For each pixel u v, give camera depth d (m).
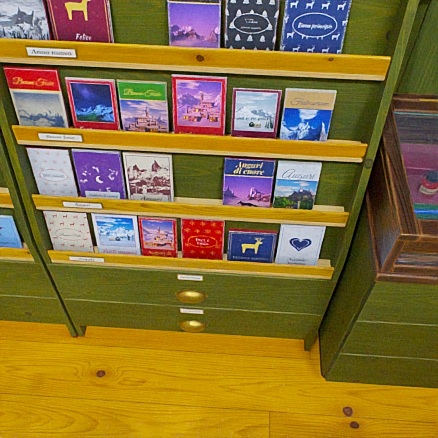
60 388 1.818
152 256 1.480
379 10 1.012
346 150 1.188
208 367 1.869
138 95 1.157
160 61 1.070
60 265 1.528
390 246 1.111
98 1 1.017
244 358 1.891
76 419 1.756
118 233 1.457
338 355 1.566
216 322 1.763
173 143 1.206
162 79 1.133
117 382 1.833
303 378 1.849
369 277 1.261
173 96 1.149
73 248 1.511
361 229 1.363
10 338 1.928
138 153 1.260
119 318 1.786
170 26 1.043
